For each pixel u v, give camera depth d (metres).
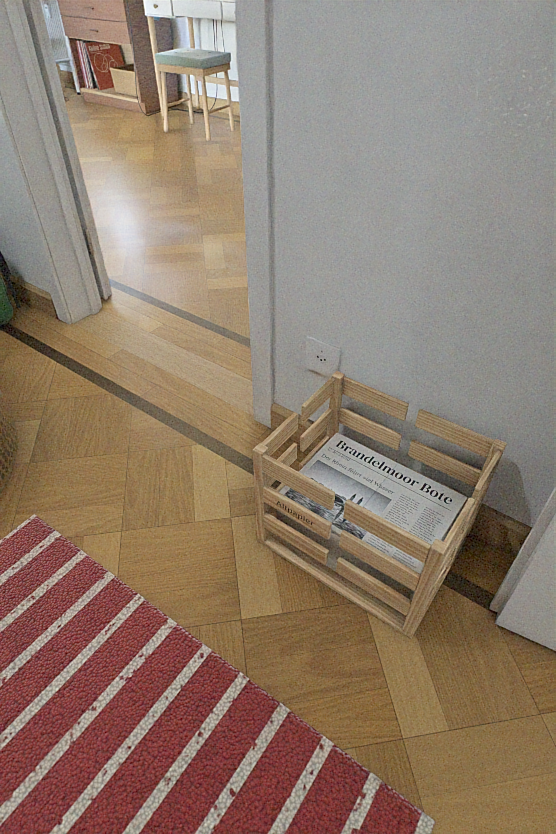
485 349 0.935
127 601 1.064
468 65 0.714
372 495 1.086
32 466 1.345
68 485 1.298
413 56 0.748
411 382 1.078
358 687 0.948
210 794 0.824
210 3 3.152
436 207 0.848
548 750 0.875
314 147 0.918
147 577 1.111
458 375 1.000
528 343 0.881
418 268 0.927
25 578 1.102
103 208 2.627
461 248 0.860
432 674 0.965
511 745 0.880
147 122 3.852
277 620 1.041
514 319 0.873
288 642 1.009
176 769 0.849
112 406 1.517
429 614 1.051
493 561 1.140
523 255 0.808
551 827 0.799
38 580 1.099
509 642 1.009
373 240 0.950
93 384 1.592
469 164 0.783
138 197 2.739
